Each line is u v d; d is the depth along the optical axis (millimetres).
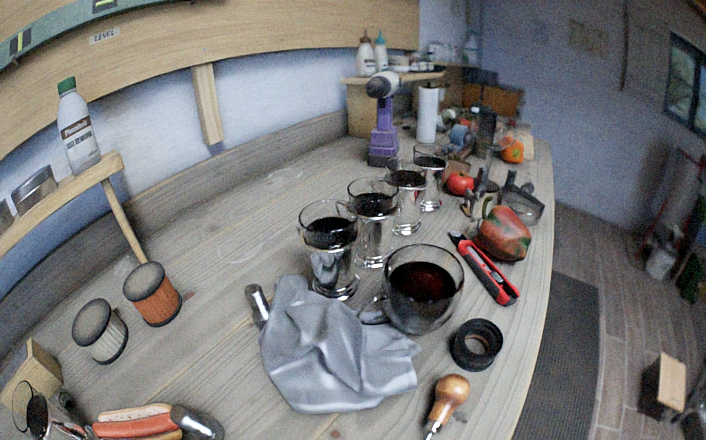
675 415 374
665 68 860
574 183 2057
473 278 354
